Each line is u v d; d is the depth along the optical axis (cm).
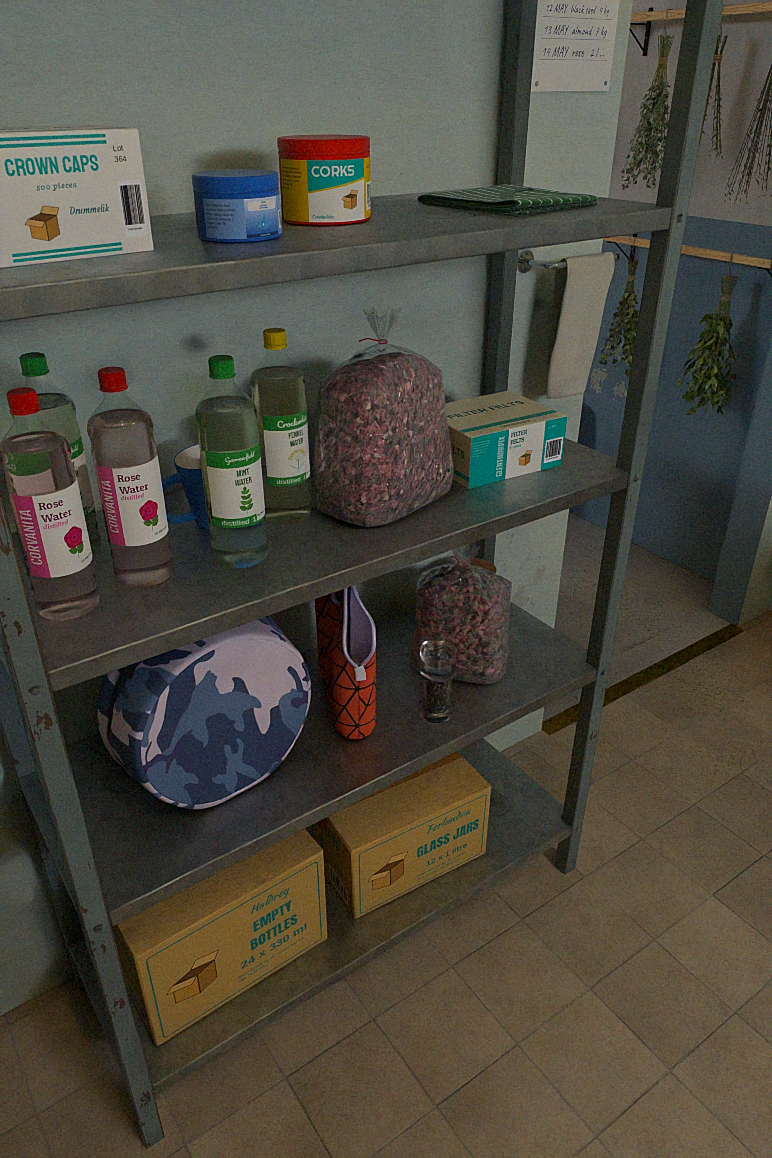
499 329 160.2
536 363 176.3
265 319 136.4
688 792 218.1
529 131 150.6
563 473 143.6
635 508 149.0
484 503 133.5
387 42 128.7
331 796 135.9
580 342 168.0
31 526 97.6
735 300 269.3
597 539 338.8
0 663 129.9
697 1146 145.6
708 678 259.6
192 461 126.0
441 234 102.0
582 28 147.4
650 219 120.9
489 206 118.7
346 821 162.8
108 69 108.8
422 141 139.2
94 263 86.7
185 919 138.1
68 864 108.9
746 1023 164.6
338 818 163.5
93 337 122.0
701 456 297.1
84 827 107.8
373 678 141.5
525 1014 166.4
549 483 140.0
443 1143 146.2
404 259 99.8
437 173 143.4
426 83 135.3
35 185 83.5
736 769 225.3
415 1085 154.7
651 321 131.3
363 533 124.8
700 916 185.7
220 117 119.3
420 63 133.2
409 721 151.8
